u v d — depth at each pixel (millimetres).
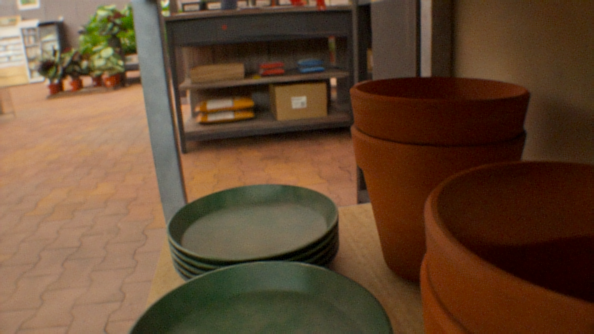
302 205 493
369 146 350
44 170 2517
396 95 446
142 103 5144
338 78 3310
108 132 3543
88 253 1451
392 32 715
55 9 11099
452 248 142
